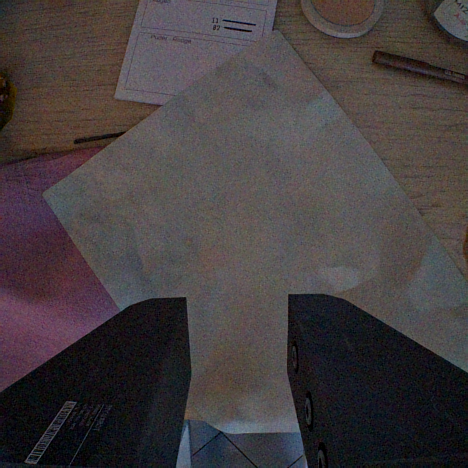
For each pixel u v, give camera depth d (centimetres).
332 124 28.5
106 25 29.5
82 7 29.7
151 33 29.0
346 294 27.7
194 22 28.9
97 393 7.0
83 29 29.6
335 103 28.6
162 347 8.6
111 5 29.6
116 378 7.5
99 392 7.0
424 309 27.5
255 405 27.3
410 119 28.5
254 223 28.2
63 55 29.5
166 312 10.4
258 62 28.5
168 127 28.6
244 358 27.7
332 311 10.2
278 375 27.5
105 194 28.2
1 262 26.4
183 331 10.6
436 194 28.1
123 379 7.4
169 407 7.9
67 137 29.0
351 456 5.3
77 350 8.5
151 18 29.0
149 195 28.5
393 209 28.1
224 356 27.8
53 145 29.0
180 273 28.2
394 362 7.6
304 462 91.4
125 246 27.7
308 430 8.1
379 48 28.9
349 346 8.4
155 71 28.8
